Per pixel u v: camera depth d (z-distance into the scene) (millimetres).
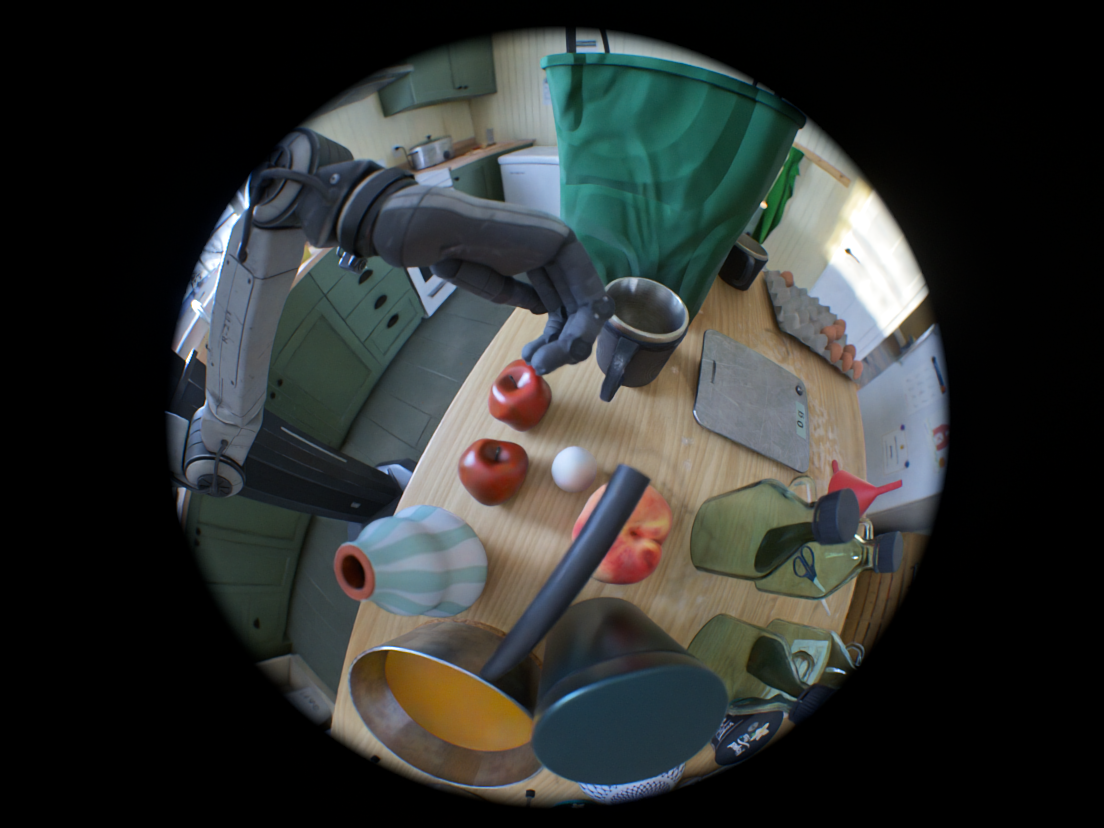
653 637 117
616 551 180
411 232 100
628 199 189
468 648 150
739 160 97
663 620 213
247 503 540
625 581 182
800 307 377
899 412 477
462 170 1033
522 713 133
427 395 1353
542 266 192
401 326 1335
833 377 338
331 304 814
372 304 1048
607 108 101
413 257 123
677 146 115
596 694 72
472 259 158
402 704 122
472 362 1428
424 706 126
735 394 300
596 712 66
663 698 67
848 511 75
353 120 449
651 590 229
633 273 289
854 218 585
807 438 271
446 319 1576
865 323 1079
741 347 332
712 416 288
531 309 232
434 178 909
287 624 684
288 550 780
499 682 118
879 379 646
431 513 197
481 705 135
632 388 323
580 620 171
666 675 74
